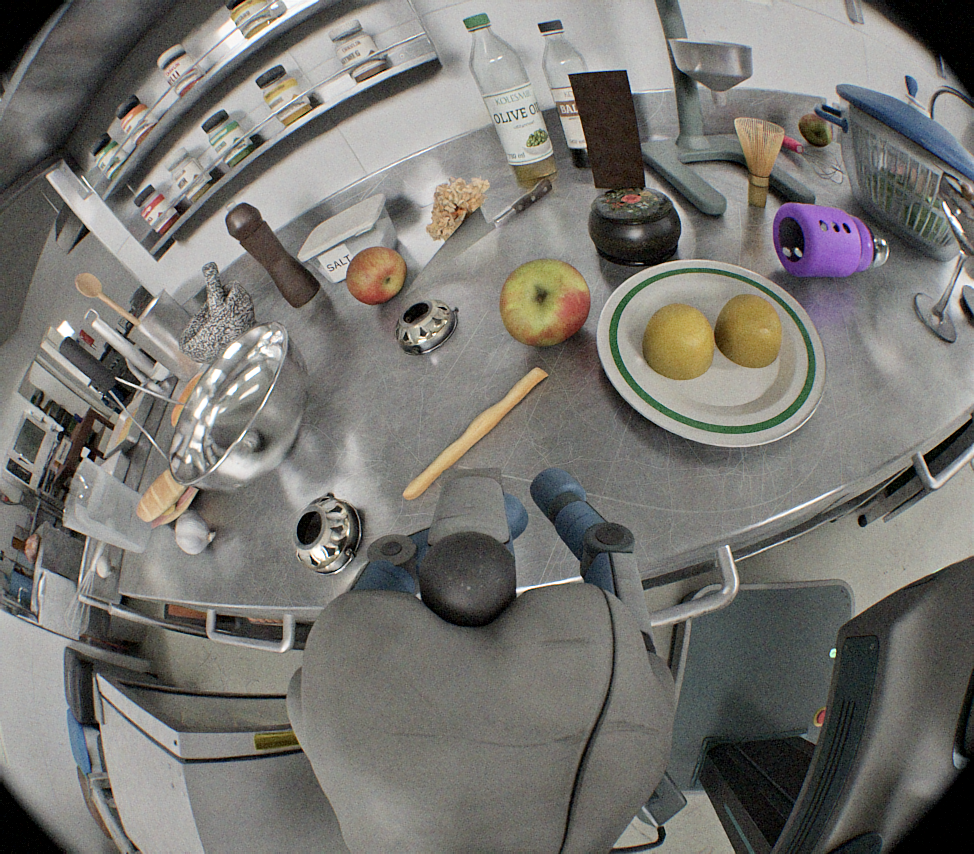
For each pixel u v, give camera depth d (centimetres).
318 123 42.5
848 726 8.7
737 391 22.0
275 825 26.6
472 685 5.5
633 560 12.9
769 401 20.1
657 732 5.0
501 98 35.3
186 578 33.5
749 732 43.3
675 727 51.3
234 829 20.4
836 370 19.5
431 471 27.5
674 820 48.7
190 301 63.7
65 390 359.0
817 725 35.4
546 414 27.6
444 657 5.9
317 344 45.3
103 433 431.2
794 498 17.5
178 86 24.2
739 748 38.8
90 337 314.5
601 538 13.9
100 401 417.4
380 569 12.9
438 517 9.2
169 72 21.2
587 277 33.6
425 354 35.9
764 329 19.9
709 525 19.3
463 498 10.2
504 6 28.7
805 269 21.5
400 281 40.8
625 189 31.1
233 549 32.6
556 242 38.4
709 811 46.0
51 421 309.1
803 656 46.6
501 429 28.3
